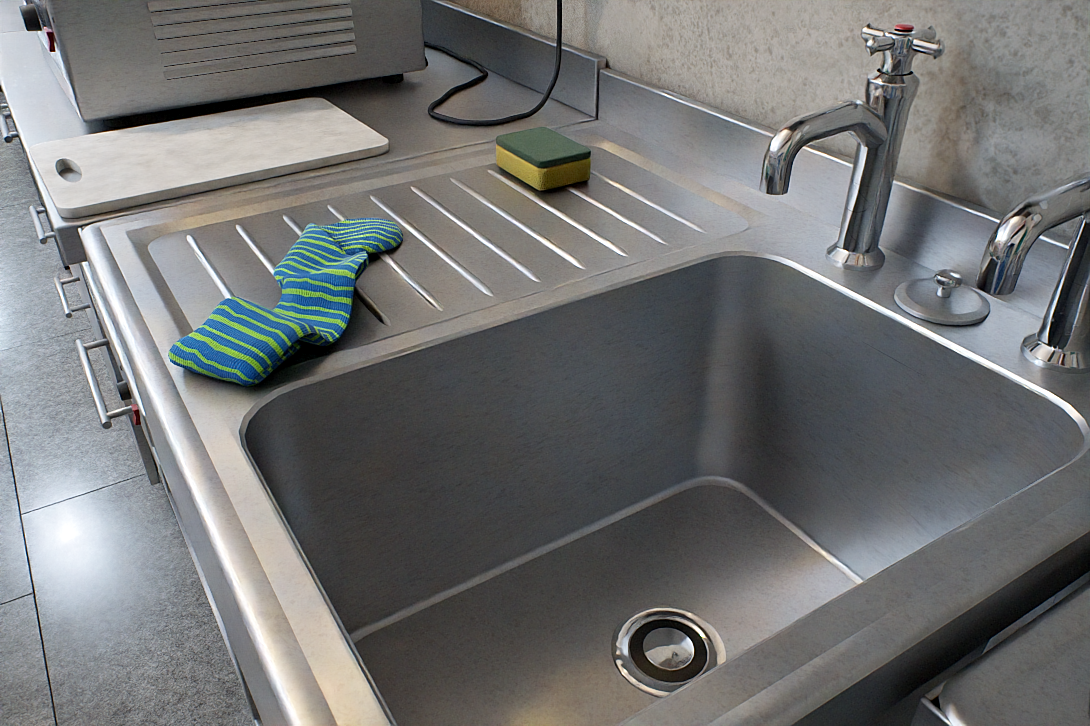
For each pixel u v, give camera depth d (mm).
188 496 515
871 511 724
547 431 729
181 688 1437
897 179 724
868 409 700
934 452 656
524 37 1146
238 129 1001
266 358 576
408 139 1001
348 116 1040
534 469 740
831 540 773
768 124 848
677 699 377
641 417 784
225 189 876
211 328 591
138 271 725
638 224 807
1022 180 648
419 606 732
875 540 729
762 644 402
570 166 881
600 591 746
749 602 735
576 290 692
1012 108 639
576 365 714
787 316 751
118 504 1814
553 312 677
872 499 720
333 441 619
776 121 838
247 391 576
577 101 1084
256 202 848
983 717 398
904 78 640
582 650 694
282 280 666
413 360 626
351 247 746
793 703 373
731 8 845
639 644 698
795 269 729
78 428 2035
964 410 625
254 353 573
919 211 710
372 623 714
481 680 671
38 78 1232
